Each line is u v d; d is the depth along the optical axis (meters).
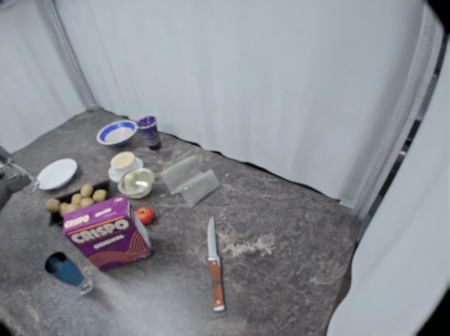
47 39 1.147
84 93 1.386
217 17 0.623
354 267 0.559
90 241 0.554
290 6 0.501
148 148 1.074
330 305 0.516
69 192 0.910
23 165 1.094
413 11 0.359
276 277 0.586
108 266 0.629
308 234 0.666
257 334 0.492
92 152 1.102
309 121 0.648
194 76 0.800
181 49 0.780
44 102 1.253
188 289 0.588
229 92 0.759
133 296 0.585
